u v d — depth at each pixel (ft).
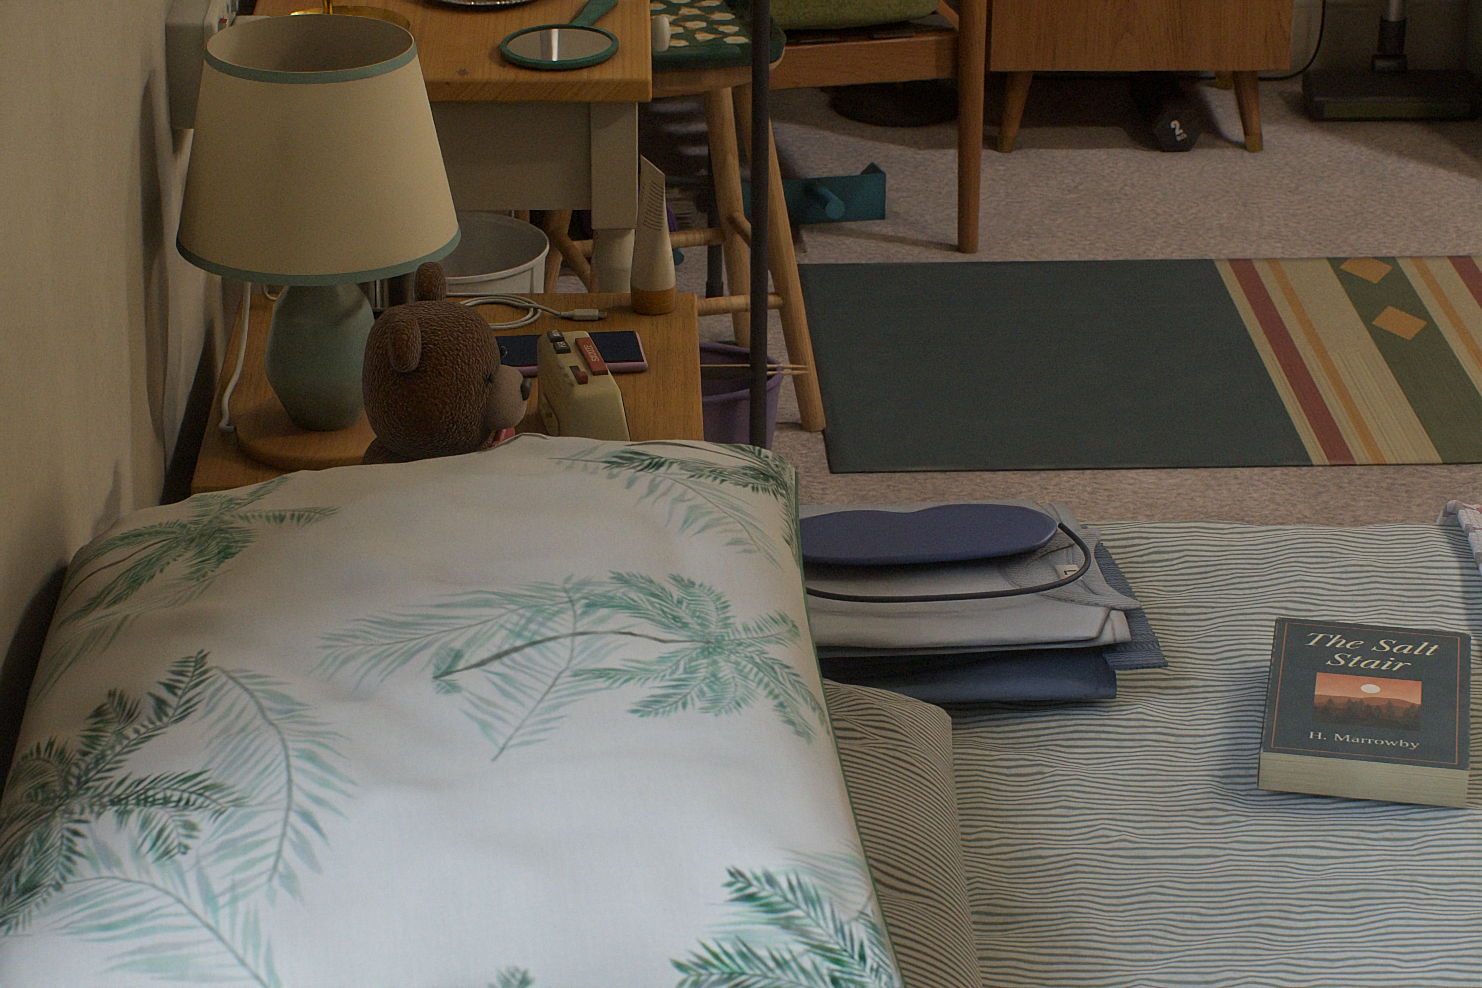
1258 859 7.472
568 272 15.922
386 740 5.978
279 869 5.743
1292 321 15.415
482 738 5.958
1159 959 7.121
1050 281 15.827
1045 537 8.345
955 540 8.327
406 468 7.248
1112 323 15.381
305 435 9.239
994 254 16.161
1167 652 8.313
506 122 10.391
